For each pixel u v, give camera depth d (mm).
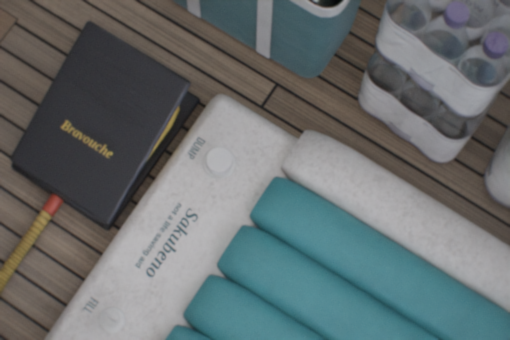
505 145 1599
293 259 1618
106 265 1643
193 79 1794
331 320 1590
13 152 1706
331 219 1636
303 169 1669
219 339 1590
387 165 1759
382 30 1505
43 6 1828
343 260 1620
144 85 1664
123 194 1673
